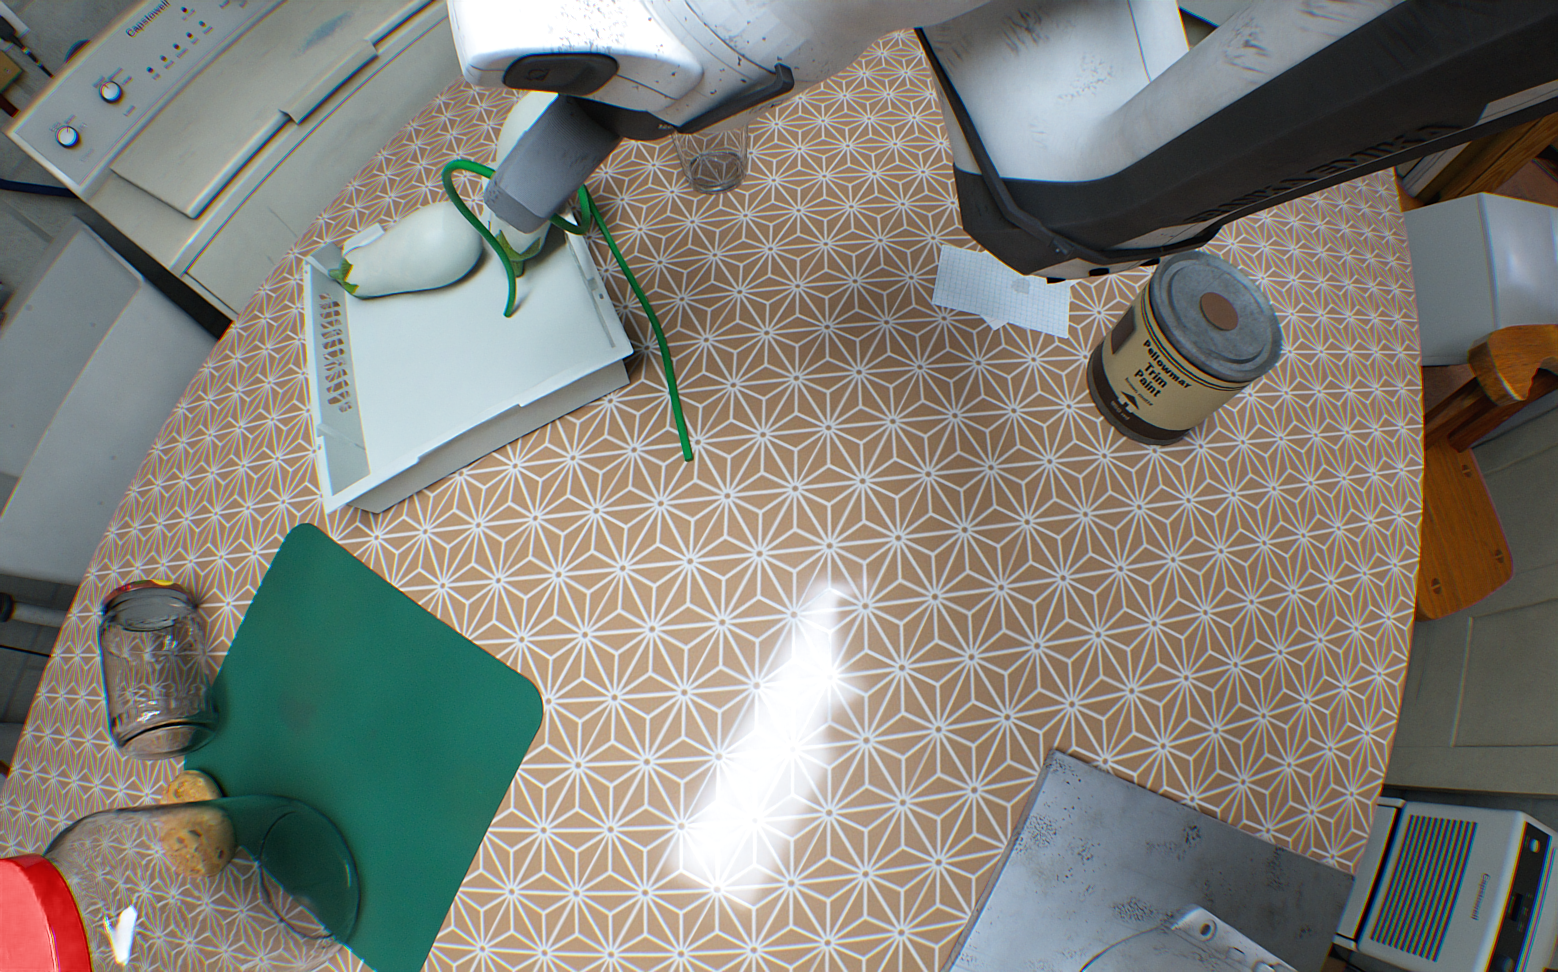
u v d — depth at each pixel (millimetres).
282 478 443
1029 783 371
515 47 122
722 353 471
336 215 543
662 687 393
